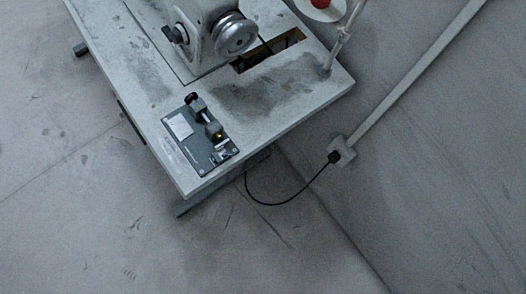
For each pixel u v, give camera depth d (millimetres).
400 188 1190
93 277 1431
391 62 940
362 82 1077
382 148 1163
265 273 1574
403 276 1460
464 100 806
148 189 1610
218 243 1585
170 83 960
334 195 1586
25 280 1356
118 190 1583
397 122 1044
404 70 918
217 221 1618
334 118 1292
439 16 741
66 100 1678
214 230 1602
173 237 1559
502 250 918
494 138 782
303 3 905
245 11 1086
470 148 862
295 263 1612
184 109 933
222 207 1643
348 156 1280
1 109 1593
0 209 1434
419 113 954
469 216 978
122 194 1580
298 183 1745
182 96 953
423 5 760
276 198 1701
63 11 1850
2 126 1566
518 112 692
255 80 1007
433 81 857
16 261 1374
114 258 1478
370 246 1561
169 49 992
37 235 1437
